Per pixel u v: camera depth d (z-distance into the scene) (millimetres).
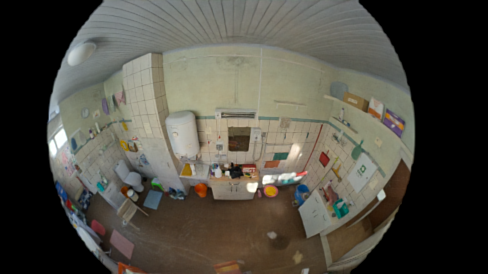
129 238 849
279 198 2108
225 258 1035
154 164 1744
